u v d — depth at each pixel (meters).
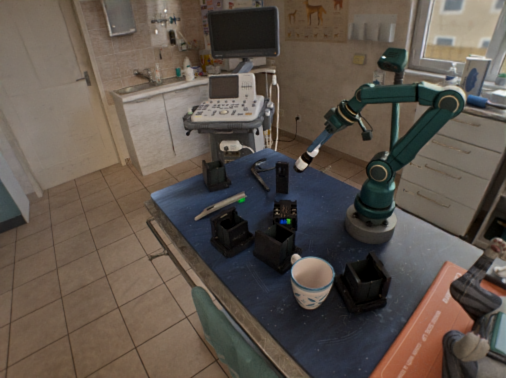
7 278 1.624
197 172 2.737
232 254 0.717
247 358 0.531
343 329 0.534
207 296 0.670
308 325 0.549
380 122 2.307
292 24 2.607
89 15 2.168
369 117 2.376
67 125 2.544
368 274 0.630
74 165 2.735
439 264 0.652
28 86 2.192
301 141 3.208
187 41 2.846
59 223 2.130
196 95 2.739
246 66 2.008
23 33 2.010
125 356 1.200
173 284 1.577
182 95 2.642
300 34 2.585
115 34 2.285
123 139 2.877
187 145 2.917
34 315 1.386
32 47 2.085
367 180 0.715
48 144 2.495
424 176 1.649
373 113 2.327
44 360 1.173
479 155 1.333
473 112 1.284
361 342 0.506
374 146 2.455
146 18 2.479
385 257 0.691
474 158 1.360
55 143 2.536
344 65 2.356
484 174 1.345
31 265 1.722
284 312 0.580
